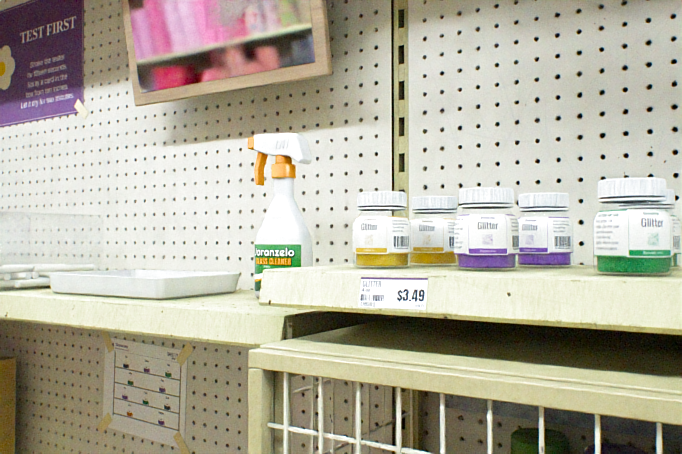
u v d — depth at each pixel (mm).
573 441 781
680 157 727
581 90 786
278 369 585
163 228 1167
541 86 811
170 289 872
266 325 700
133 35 1098
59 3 1344
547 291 503
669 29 736
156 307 795
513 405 813
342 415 955
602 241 528
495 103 843
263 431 597
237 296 928
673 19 734
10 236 1419
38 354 1355
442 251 718
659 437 426
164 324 781
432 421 879
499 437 829
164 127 1172
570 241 679
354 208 953
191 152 1133
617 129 763
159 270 1083
